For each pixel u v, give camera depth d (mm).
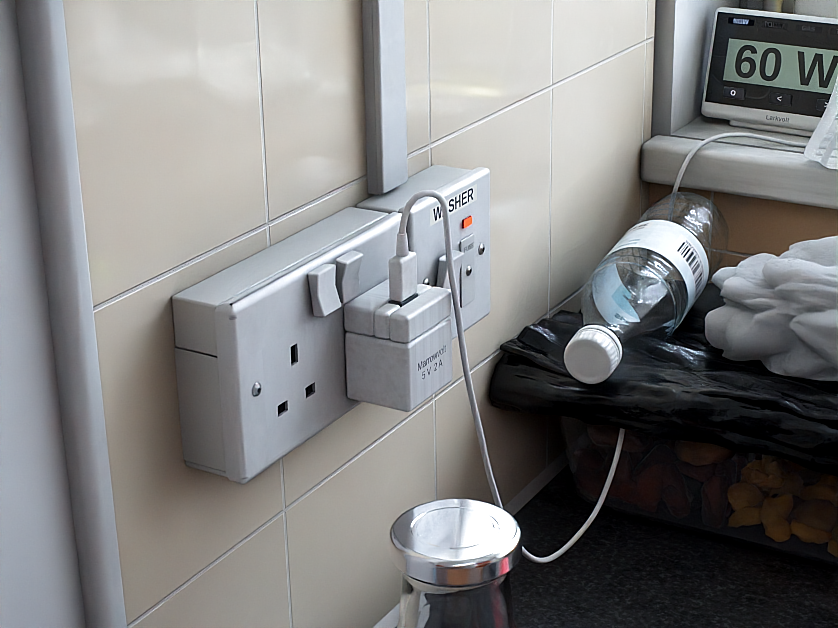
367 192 804
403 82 797
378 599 892
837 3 1161
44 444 634
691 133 1137
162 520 699
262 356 684
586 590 935
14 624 636
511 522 685
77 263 614
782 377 960
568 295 1053
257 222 724
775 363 967
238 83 692
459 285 835
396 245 730
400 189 816
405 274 730
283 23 714
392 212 777
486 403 971
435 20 834
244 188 710
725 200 1122
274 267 707
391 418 868
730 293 967
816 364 946
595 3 1010
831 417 871
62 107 591
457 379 931
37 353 621
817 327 929
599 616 909
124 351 656
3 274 597
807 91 1113
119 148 631
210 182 687
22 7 576
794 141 1113
